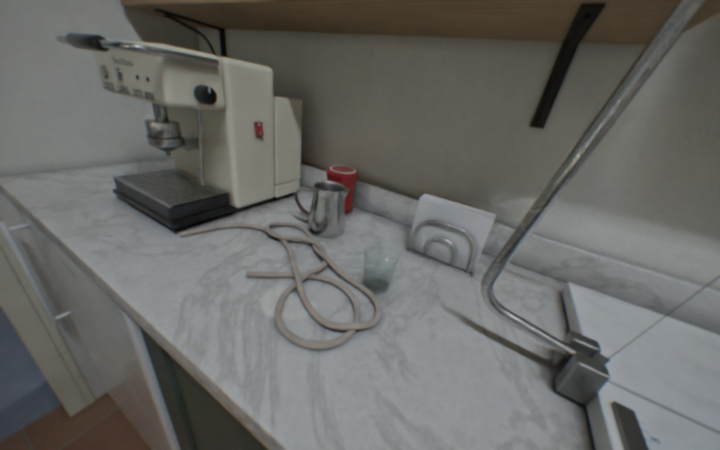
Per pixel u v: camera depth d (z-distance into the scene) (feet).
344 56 2.199
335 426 0.857
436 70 1.886
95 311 1.906
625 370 1.084
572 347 1.060
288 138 2.270
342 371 1.030
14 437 2.919
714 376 1.120
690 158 1.409
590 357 1.030
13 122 2.107
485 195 1.987
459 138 1.952
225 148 1.880
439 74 1.885
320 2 1.460
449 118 1.944
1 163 2.123
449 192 2.117
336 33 2.171
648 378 1.063
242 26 2.472
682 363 1.162
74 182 2.207
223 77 1.667
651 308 1.643
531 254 1.893
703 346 1.280
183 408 1.687
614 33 1.264
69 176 2.300
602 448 0.851
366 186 2.416
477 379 1.078
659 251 1.590
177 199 1.770
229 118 1.772
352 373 1.028
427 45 1.865
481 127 1.857
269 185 2.261
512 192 1.889
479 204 2.030
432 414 0.932
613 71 1.450
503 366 1.152
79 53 2.283
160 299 1.225
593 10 1.017
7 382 3.382
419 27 1.648
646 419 0.907
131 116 2.723
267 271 1.512
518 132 1.757
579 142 0.837
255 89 1.852
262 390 0.926
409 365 1.093
